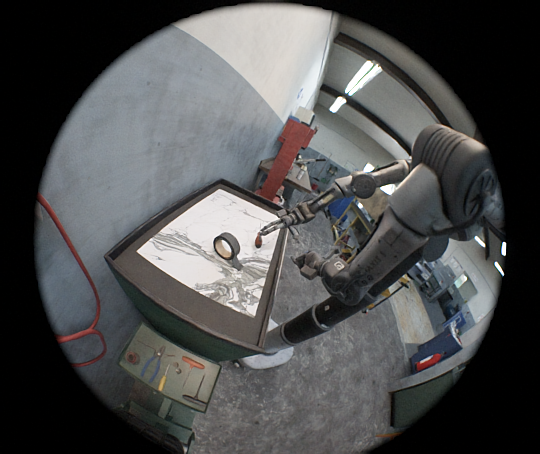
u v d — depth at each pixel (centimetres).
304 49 48.5
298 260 33.4
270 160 211.7
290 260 204.6
